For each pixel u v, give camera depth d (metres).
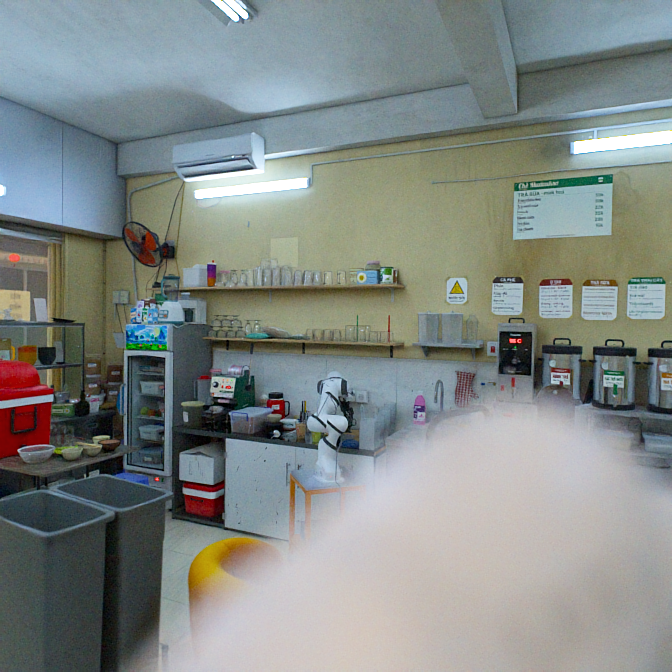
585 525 0.136
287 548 0.141
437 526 0.129
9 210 4.174
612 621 0.121
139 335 4.423
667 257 3.349
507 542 0.126
